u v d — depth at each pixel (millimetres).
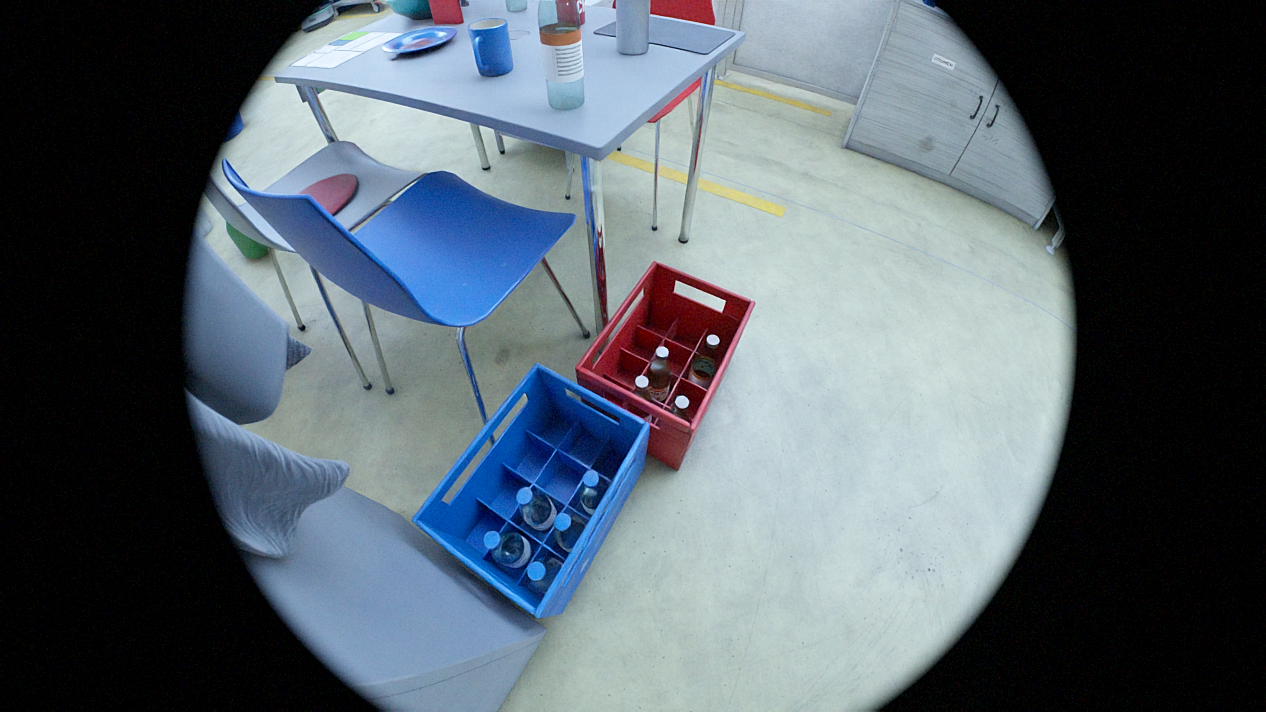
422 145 1997
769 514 966
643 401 831
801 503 981
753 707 722
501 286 778
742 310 1039
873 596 845
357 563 413
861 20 1900
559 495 984
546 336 1279
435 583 575
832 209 1698
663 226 1606
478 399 880
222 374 236
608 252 1513
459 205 952
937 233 1631
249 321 269
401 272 828
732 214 1658
